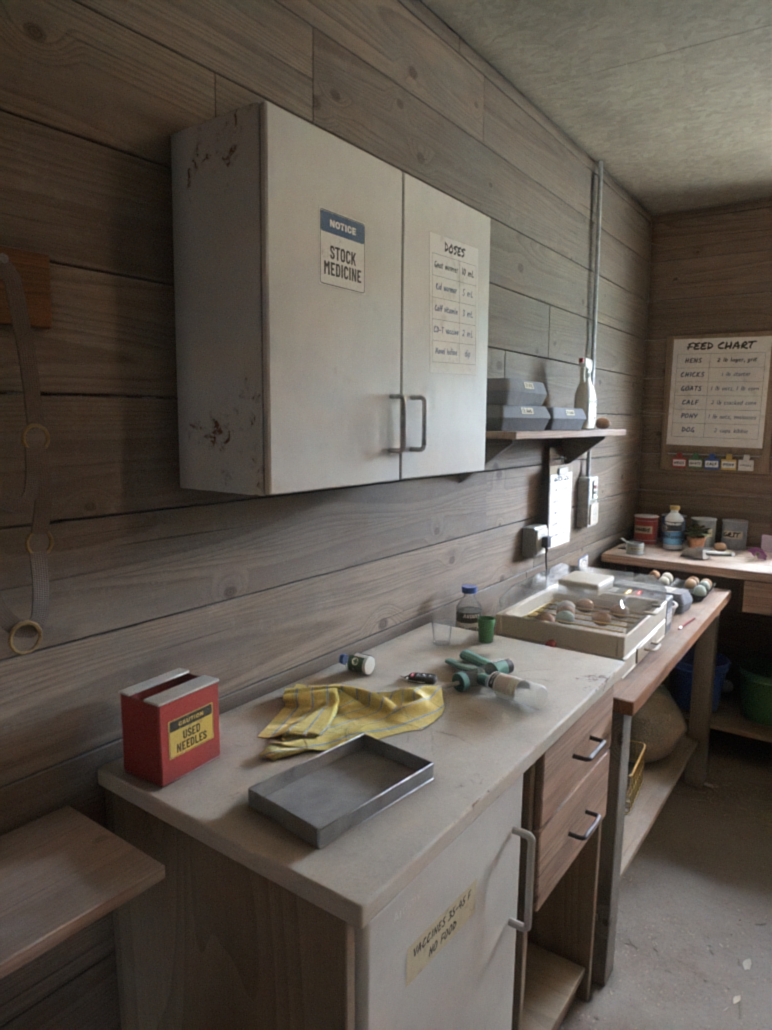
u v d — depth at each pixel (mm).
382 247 1206
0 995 971
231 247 1026
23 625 869
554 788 1294
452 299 1412
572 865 1672
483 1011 1153
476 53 1823
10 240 901
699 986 1734
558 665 1542
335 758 1093
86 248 989
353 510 1555
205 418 1101
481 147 1887
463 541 1993
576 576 1988
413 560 1782
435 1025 1009
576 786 1413
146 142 1050
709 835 2389
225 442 1079
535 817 1259
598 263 2632
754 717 2841
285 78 1274
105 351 1028
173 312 1121
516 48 1801
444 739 1180
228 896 923
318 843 872
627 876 2172
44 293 924
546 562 2337
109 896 835
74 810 1020
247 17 1188
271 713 1279
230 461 1076
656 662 1849
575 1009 1668
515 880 1216
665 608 2053
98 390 1025
